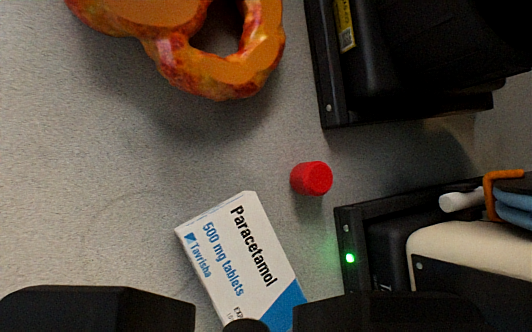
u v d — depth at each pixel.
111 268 0.230
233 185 0.266
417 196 0.303
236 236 0.242
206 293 0.253
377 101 0.284
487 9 0.303
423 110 0.310
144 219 0.240
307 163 0.269
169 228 0.246
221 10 0.269
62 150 0.223
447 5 0.213
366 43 0.259
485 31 0.211
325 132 0.300
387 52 0.262
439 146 0.351
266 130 0.279
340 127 0.299
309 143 0.293
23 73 0.217
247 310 0.242
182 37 0.221
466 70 0.243
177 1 0.219
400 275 0.259
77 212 0.224
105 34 0.218
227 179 0.264
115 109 0.236
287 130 0.286
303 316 0.135
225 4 0.271
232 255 0.240
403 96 0.276
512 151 0.395
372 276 0.284
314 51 0.292
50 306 0.081
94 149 0.230
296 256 0.283
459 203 0.245
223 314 0.235
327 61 0.276
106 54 0.236
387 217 0.304
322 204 0.295
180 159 0.251
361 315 0.090
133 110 0.241
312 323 0.125
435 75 0.259
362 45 0.261
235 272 0.240
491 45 0.215
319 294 0.289
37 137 0.218
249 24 0.250
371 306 0.084
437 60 0.245
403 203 0.296
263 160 0.276
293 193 0.285
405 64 0.265
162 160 0.246
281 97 0.285
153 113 0.246
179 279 0.247
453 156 0.358
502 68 0.229
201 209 0.255
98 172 0.230
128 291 0.088
